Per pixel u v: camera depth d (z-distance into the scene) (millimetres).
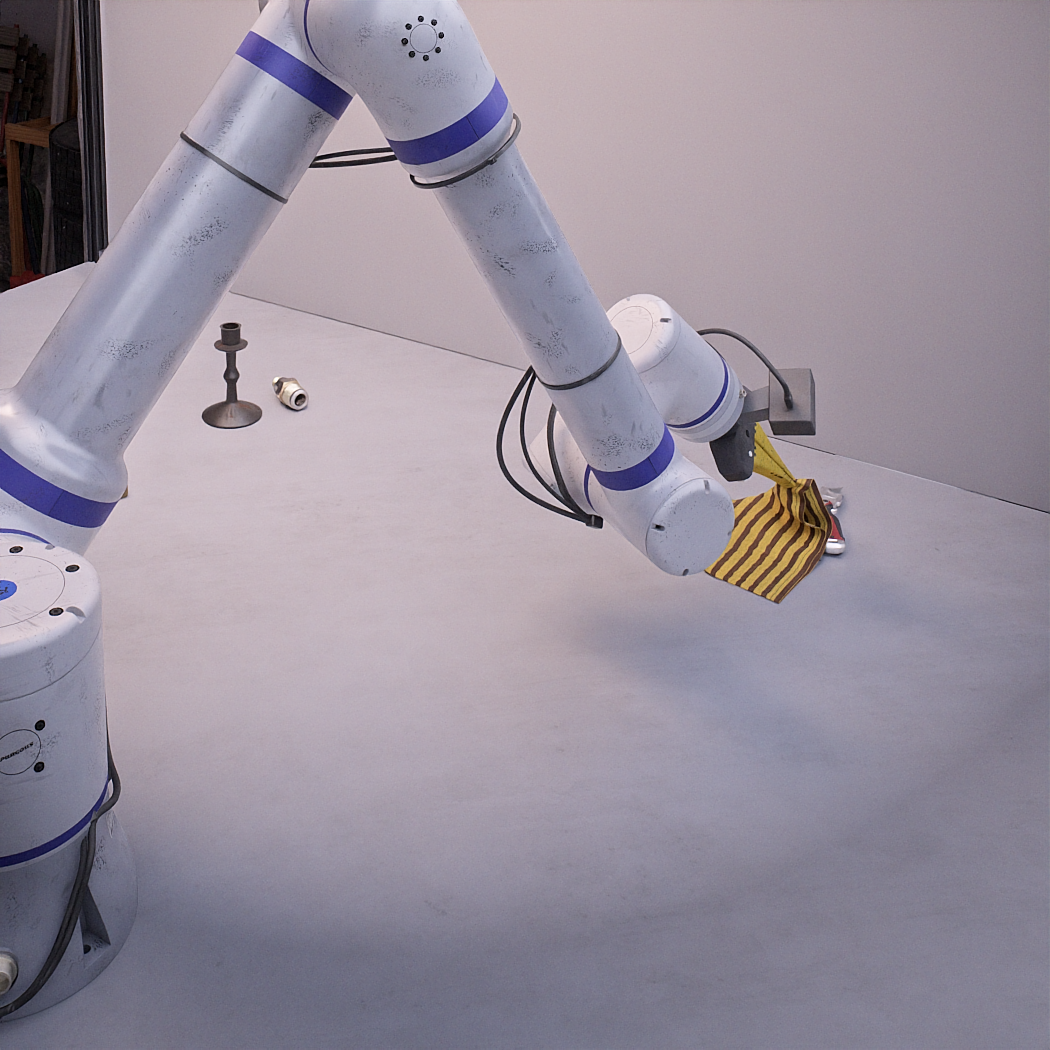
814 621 1555
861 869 1202
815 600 1595
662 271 2053
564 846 1223
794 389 1552
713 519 1354
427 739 1357
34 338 2341
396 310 2347
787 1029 1048
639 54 2021
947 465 1860
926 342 1850
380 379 2181
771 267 1956
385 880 1184
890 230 1854
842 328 1912
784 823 1253
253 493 1826
